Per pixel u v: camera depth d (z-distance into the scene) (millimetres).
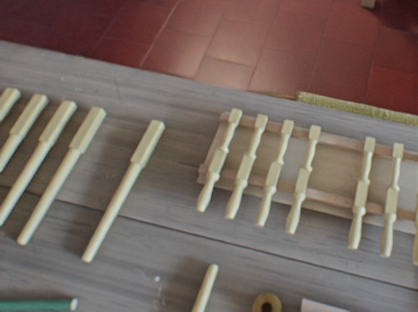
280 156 358
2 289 311
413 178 363
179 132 389
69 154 364
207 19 1571
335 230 340
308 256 328
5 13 1571
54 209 346
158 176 364
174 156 375
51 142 374
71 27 1537
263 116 378
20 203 348
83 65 431
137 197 353
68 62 433
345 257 328
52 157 372
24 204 348
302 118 400
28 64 431
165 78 423
